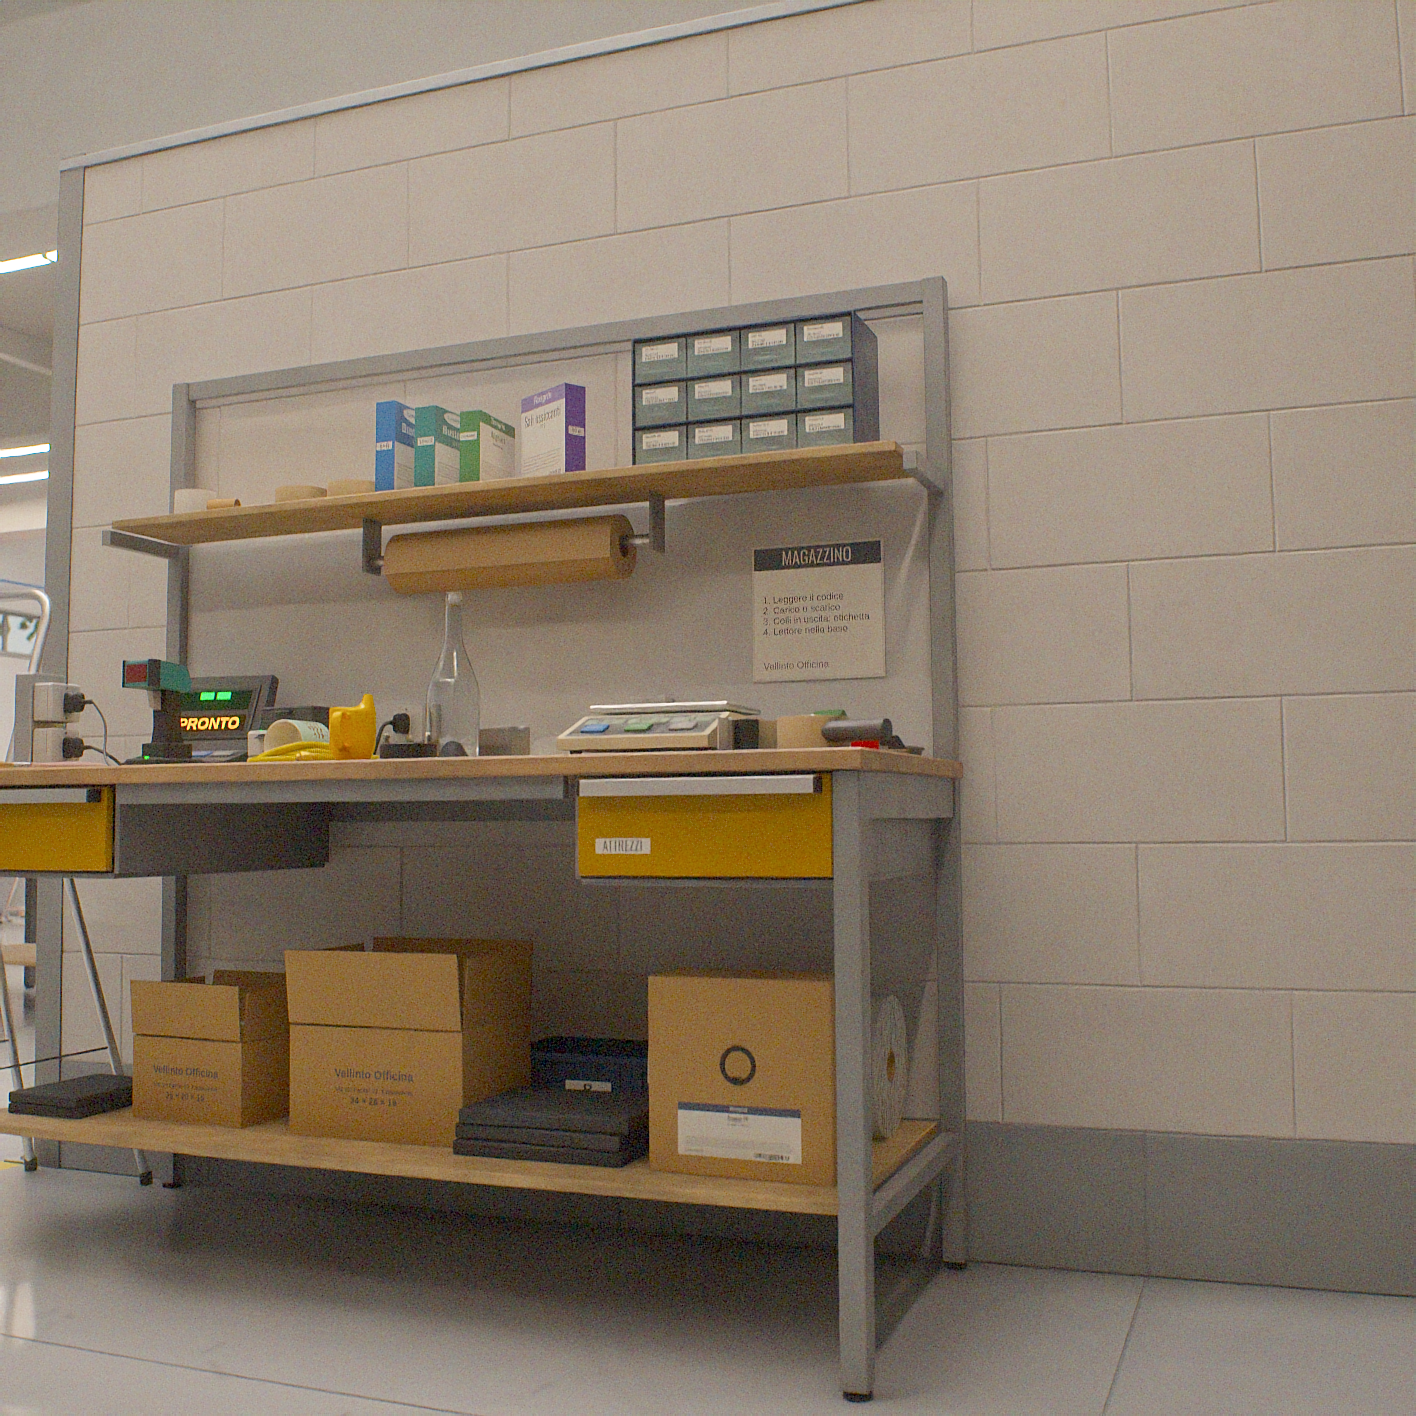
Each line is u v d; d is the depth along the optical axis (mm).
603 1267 2686
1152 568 2666
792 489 2920
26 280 9928
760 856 2155
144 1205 3119
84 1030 3451
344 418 3307
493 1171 2325
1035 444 2756
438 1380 2139
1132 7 2746
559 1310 2449
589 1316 2418
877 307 2844
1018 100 2812
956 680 2751
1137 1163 2602
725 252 3007
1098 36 2766
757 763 2143
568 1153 2370
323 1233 2912
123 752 3465
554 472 2878
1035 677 2726
